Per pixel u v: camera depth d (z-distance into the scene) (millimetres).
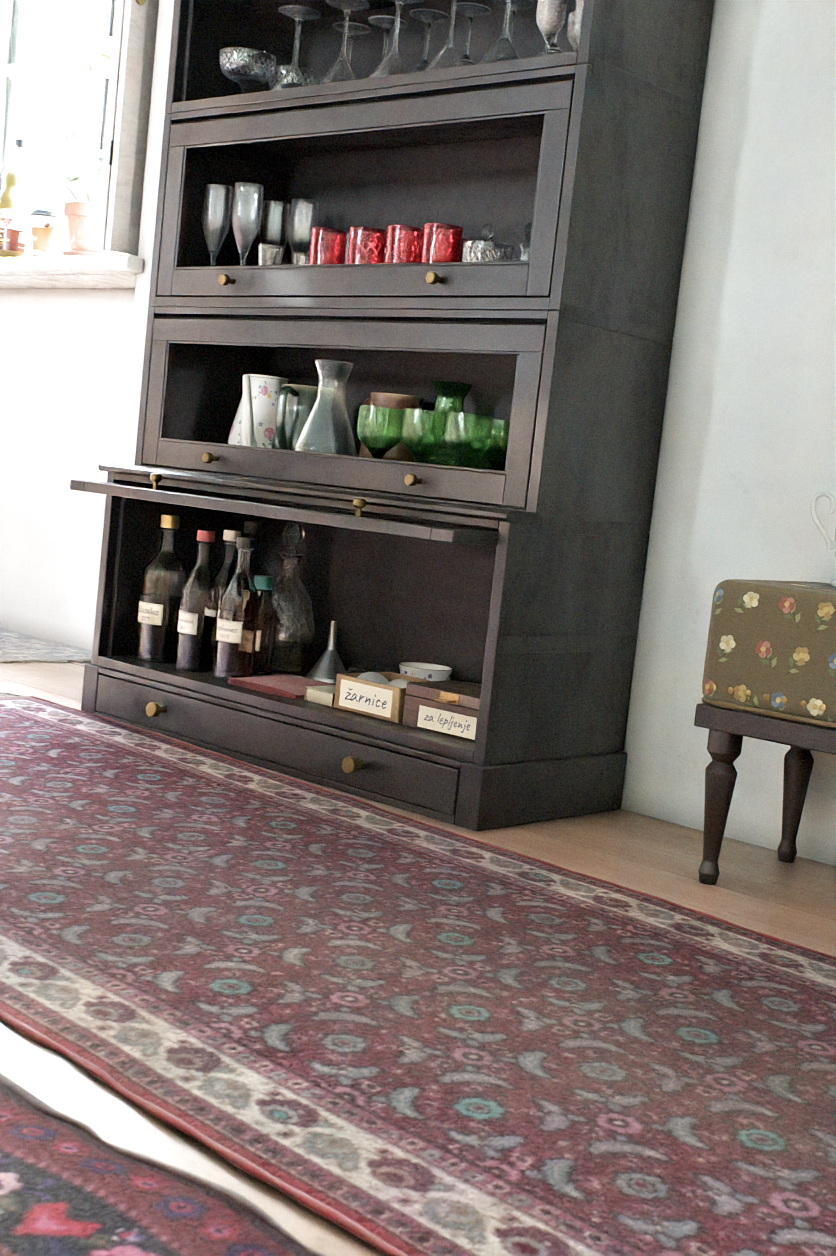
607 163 2220
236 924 1625
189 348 2856
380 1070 1269
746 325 2330
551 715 2307
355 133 2702
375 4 2787
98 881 1729
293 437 2683
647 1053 1376
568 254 2184
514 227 2604
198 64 2783
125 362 3617
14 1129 1089
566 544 2275
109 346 3658
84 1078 1207
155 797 2175
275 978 1465
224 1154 1085
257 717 2504
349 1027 1358
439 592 2713
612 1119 1219
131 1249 943
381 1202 1037
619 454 2342
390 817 2209
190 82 2776
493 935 1682
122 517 2785
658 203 2326
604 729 2415
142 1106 1156
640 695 2454
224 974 1462
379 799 2326
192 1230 976
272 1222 1000
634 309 2318
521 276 2231
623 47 2210
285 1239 983
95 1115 1143
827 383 2242
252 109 2612
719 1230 1047
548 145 2200
